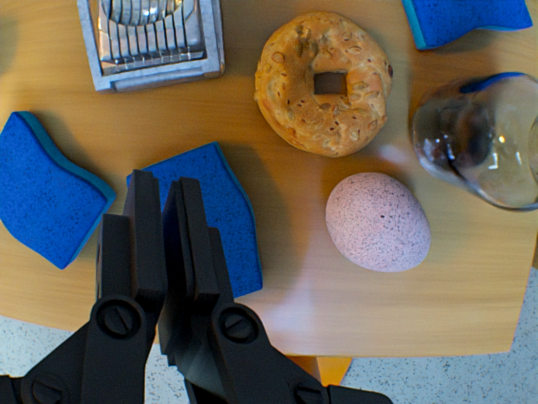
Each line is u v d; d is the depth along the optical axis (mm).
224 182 285
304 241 322
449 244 326
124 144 305
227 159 309
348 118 277
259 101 282
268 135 307
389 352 342
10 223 286
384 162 312
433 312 337
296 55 268
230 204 288
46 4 281
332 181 314
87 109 299
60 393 71
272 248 323
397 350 342
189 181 120
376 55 274
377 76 276
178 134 305
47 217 286
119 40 255
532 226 325
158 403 1244
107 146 305
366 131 281
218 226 290
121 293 95
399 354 343
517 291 336
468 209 321
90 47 254
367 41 271
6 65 289
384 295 332
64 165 290
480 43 296
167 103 300
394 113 306
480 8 265
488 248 327
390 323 337
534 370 1271
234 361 88
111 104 299
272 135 307
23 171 279
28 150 277
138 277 90
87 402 69
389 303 334
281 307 332
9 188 281
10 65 289
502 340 345
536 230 326
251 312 100
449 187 317
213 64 269
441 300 335
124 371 76
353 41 269
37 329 1191
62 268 294
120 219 111
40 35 286
